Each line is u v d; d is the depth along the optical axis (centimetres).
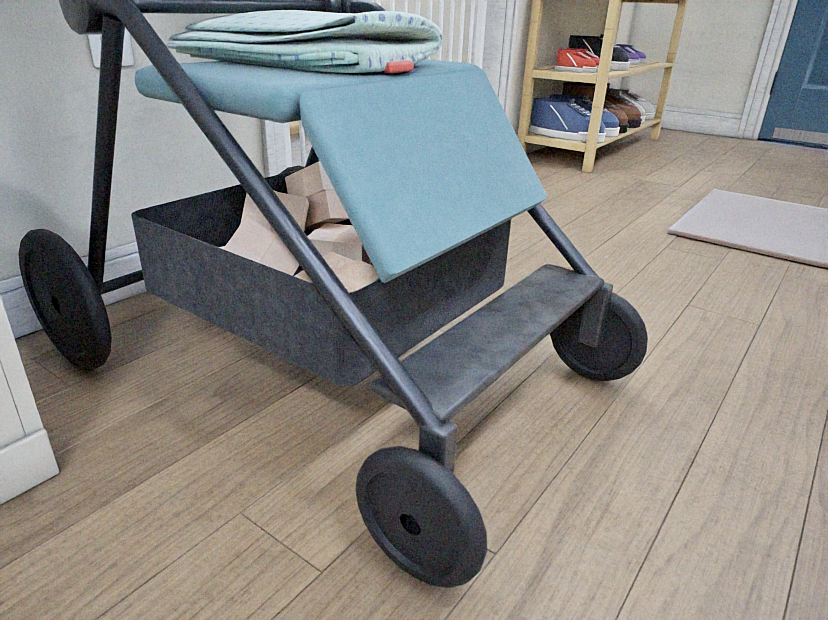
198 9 73.8
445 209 64.0
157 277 81.0
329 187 95.4
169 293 80.6
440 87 70.5
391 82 64.6
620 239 148.2
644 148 244.3
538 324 69.9
